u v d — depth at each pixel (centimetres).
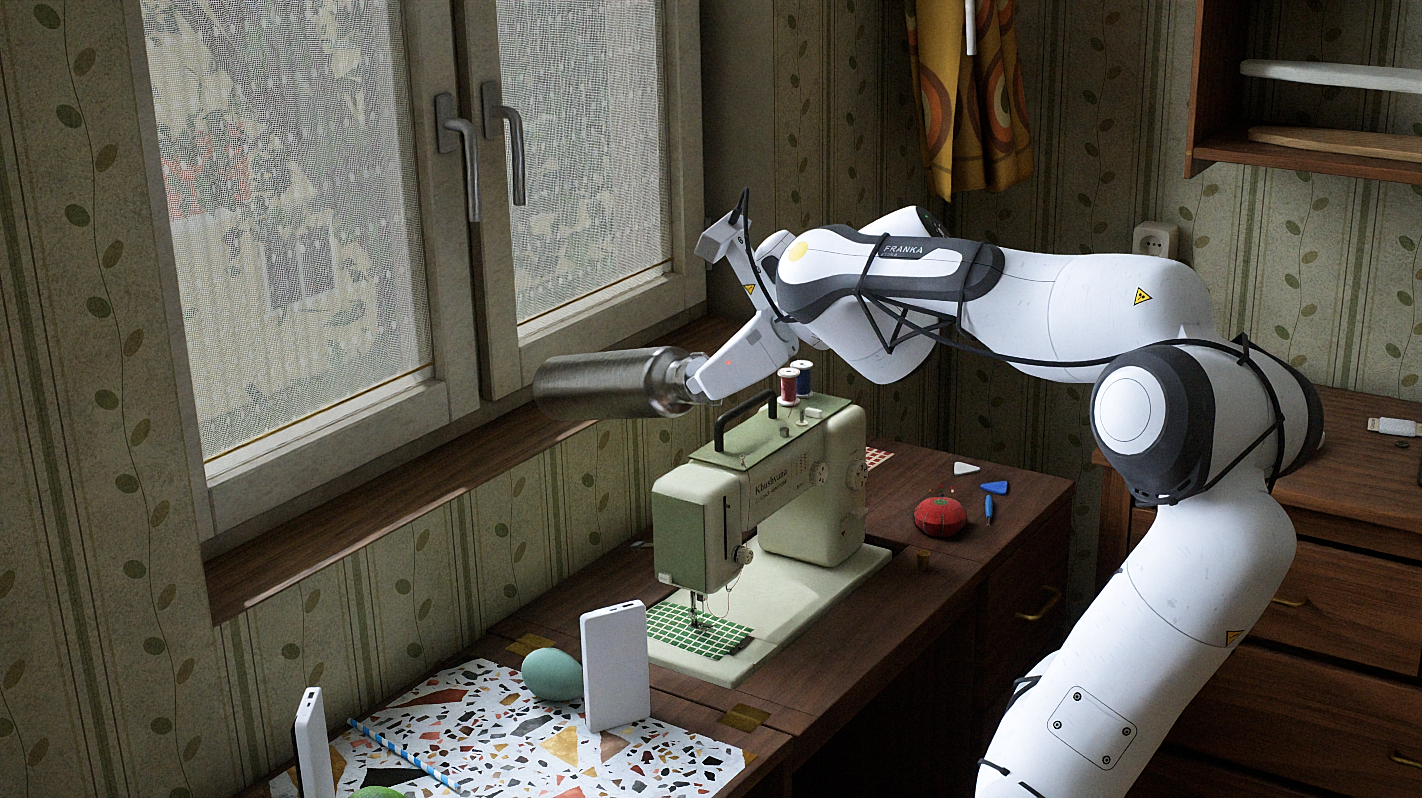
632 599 212.9
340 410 195.5
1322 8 249.1
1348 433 247.8
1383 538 226.5
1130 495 243.7
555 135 220.0
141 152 151.0
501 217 210.5
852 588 215.4
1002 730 139.0
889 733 240.4
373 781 175.7
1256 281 268.4
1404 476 232.7
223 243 176.4
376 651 190.8
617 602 212.3
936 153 256.7
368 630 189.0
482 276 210.3
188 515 163.6
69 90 143.4
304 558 183.1
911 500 239.0
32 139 141.2
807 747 189.4
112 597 157.5
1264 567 125.1
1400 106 247.2
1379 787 235.5
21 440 145.8
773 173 245.2
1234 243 268.5
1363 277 258.4
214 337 177.2
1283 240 263.8
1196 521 126.6
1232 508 125.7
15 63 138.5
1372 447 242.6
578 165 225.6
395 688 194.8
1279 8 252.7
